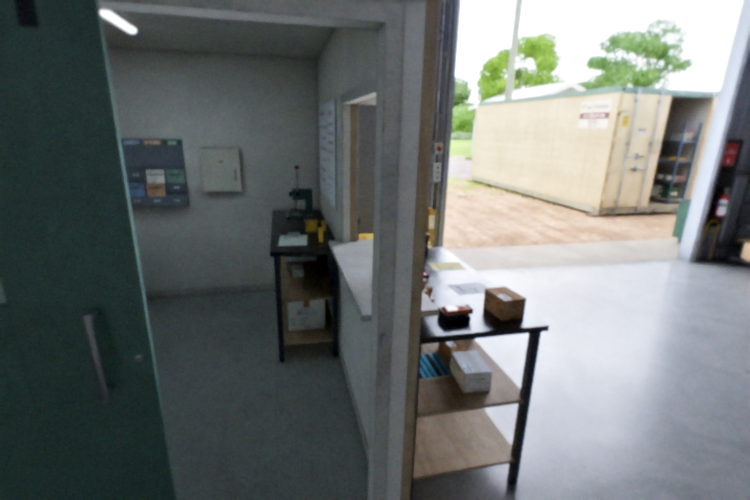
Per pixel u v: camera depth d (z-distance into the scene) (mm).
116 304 1214
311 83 3959
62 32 997
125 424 1332
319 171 4220
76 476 1347
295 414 2550
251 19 1185
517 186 11506
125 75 3603
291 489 2024
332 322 3149
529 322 1832
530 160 10855
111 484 1384
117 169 1110
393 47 1212
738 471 2187
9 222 1090
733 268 5508
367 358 2120
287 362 3110
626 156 8273
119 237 1162
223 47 3464
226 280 4340
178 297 4235
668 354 3331
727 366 3175
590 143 8739
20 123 1031
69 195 1103
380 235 1378
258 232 4267
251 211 4188
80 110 1052
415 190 1370
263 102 3914
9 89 1006
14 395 1226
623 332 3683
